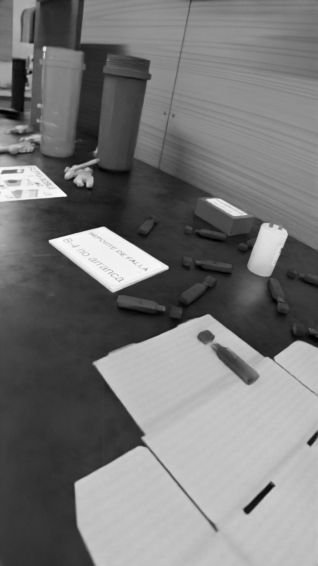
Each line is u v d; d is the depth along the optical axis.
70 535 0.170
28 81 2.873
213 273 0.464
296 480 0.217
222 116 0.725
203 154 0.796
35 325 0.317
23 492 0.186
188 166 0.844
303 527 0.189
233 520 0.189
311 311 0.423
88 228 0.518
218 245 0.547
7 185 0.623
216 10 0.660
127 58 0.665
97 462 0.213
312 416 0.271
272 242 0.454
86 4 1.025
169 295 0.400
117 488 0.197
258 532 0.184
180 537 0.176
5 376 0.259
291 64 0.570
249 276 0.475
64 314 0.338
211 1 0.664
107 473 0.205
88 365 0.287
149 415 0.250
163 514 0.187
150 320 0.354
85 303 0.360
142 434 0.238
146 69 0.698
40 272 0.394
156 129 0.904
